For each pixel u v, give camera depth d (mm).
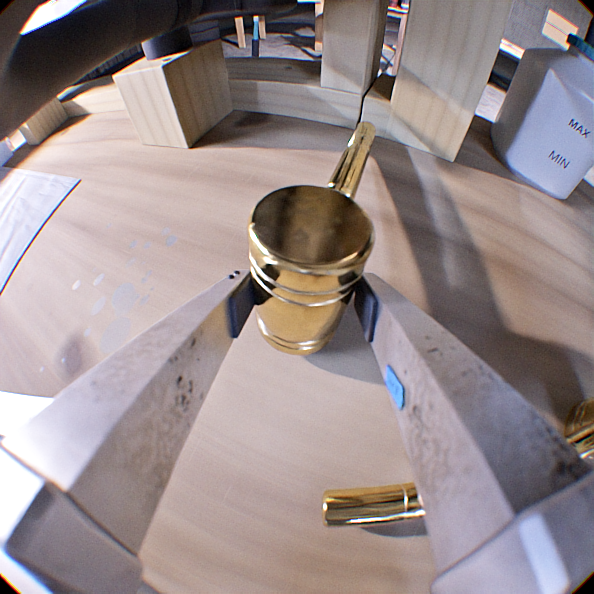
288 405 124
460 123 168
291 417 121
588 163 134
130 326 142
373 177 191
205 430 118
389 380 64
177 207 182
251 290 108
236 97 230
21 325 142
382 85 201
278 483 107
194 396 56
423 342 52
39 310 147
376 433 116
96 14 52
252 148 210
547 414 110
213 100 210
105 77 304
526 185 198
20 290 156
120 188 198
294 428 119
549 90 113
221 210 178
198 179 194
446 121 173
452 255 159
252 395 126
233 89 221
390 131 207
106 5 54
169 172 201
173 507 99
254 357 134
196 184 192
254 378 130
